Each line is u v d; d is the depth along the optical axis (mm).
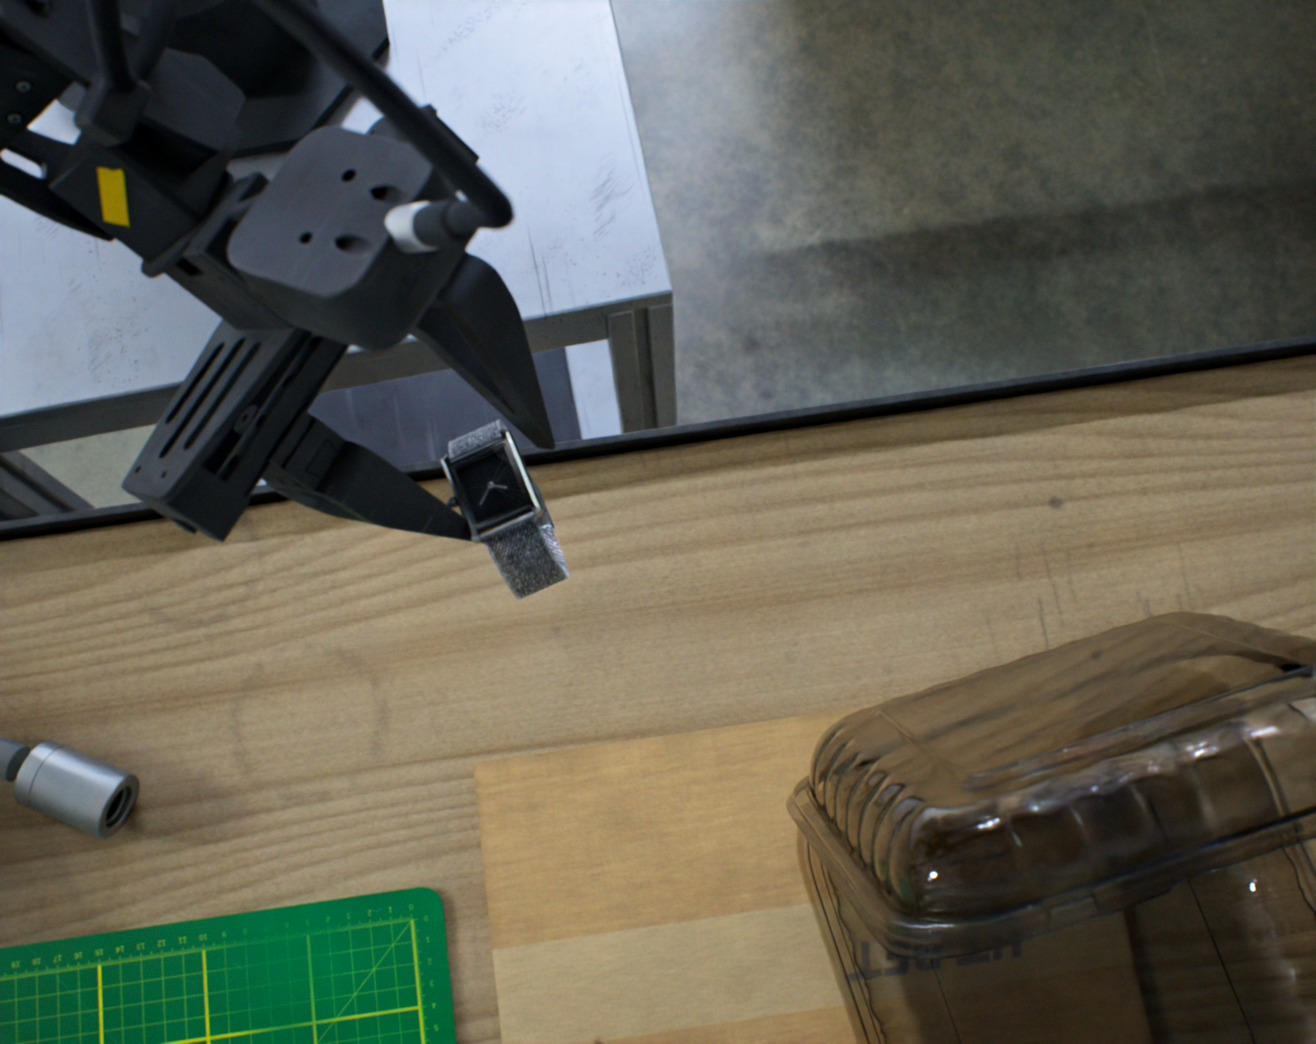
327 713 706
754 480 733
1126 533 720
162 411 844
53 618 723
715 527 727
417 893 678
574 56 860
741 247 1819
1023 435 736
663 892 674
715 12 1916
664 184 1847
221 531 422
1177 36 1886
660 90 1886
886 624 710
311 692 709
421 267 353
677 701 703
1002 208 1824
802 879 674
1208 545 717
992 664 703
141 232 413
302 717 706
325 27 288
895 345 1776
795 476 733
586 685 706
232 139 432
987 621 709
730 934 668
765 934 667
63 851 691
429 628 716
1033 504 725
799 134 1862
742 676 705
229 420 408
